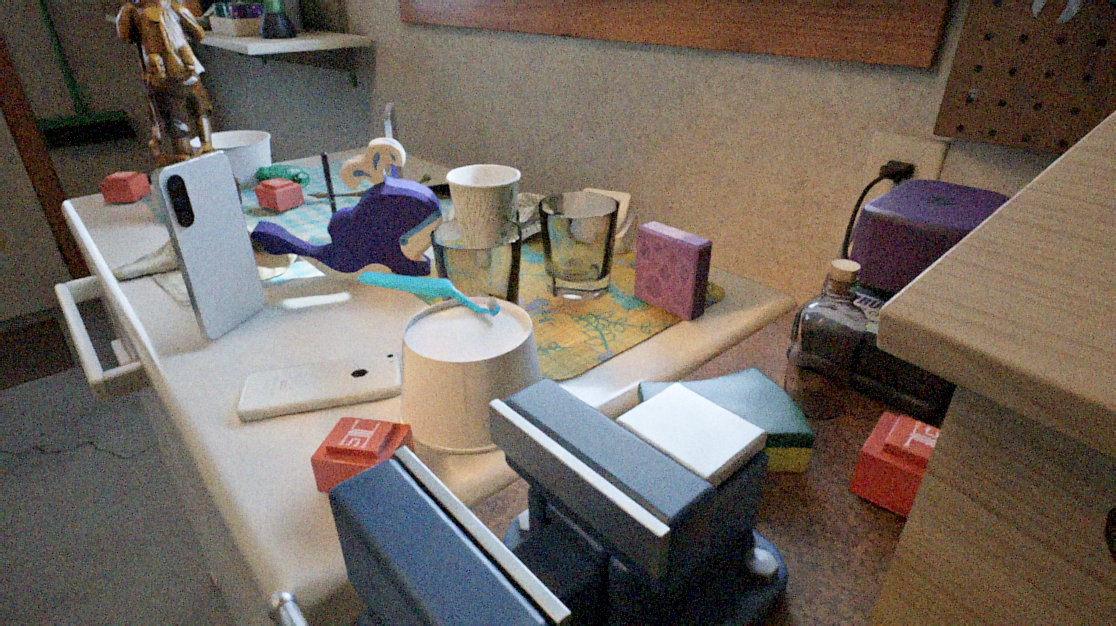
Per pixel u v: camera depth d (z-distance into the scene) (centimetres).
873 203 40.5
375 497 20.0
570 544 24.0
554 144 99.9
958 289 17.2
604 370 52.6
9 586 130.7
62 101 220.2
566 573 22.9
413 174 105.6
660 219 87.9
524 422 23.4
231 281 57.7
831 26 61.0
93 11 217.2
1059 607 18.9
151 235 80.6
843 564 29.2
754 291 65.8
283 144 199.3
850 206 66.8
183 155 83.2
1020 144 51.8
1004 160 55.0
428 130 128.3
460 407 42.1
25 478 159.0
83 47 218.8
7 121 212.3
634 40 79.5
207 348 55.8
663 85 80.1
